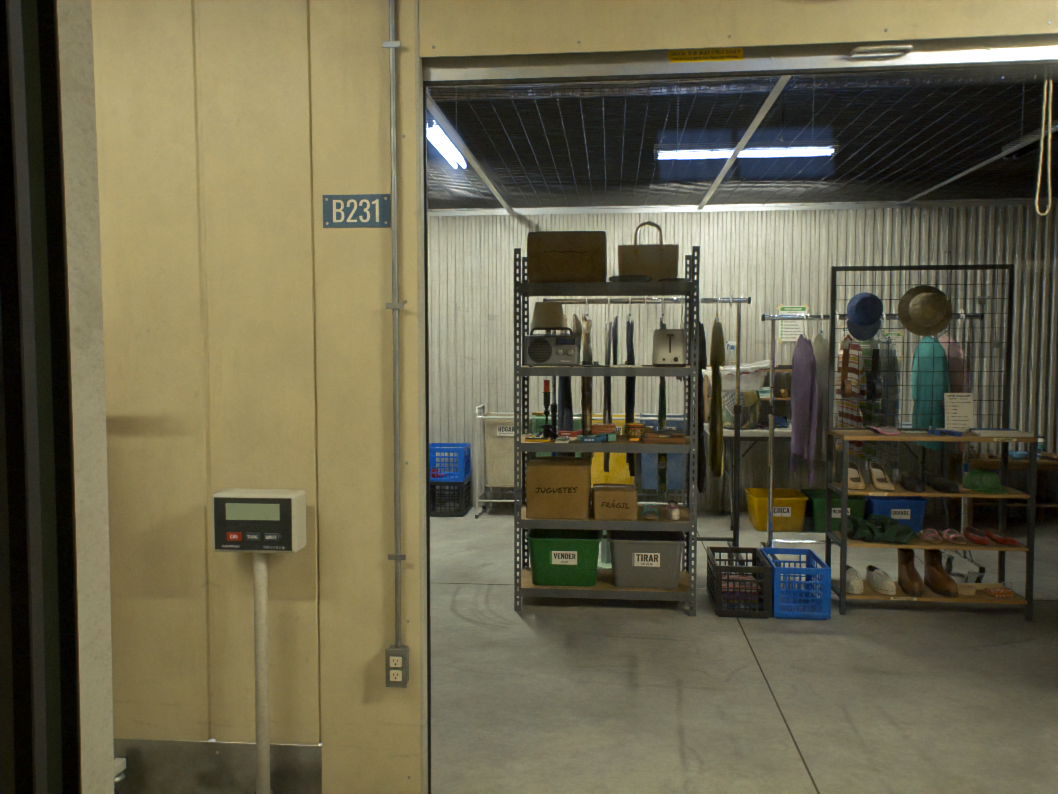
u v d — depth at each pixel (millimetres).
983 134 6760
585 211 6967
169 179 2442
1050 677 3550
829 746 2929
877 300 4388
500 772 2746
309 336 2430
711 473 7009
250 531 2347
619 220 6963
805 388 4839
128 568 2520
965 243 6716
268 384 2450
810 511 6343
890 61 2290
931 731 3048
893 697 3336
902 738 2992
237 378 2457
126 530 2514
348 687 2477
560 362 4340
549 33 2321
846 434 4354
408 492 2428
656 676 3534
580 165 7063
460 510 6790
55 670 572
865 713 3191
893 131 6821
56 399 554
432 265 7113
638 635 4030
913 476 4500
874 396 4487
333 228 2405
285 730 2503
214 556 2494
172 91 2427
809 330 6872
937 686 3446
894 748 2918
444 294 7131
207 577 2505
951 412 4519
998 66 2274
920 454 6835
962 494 4256
